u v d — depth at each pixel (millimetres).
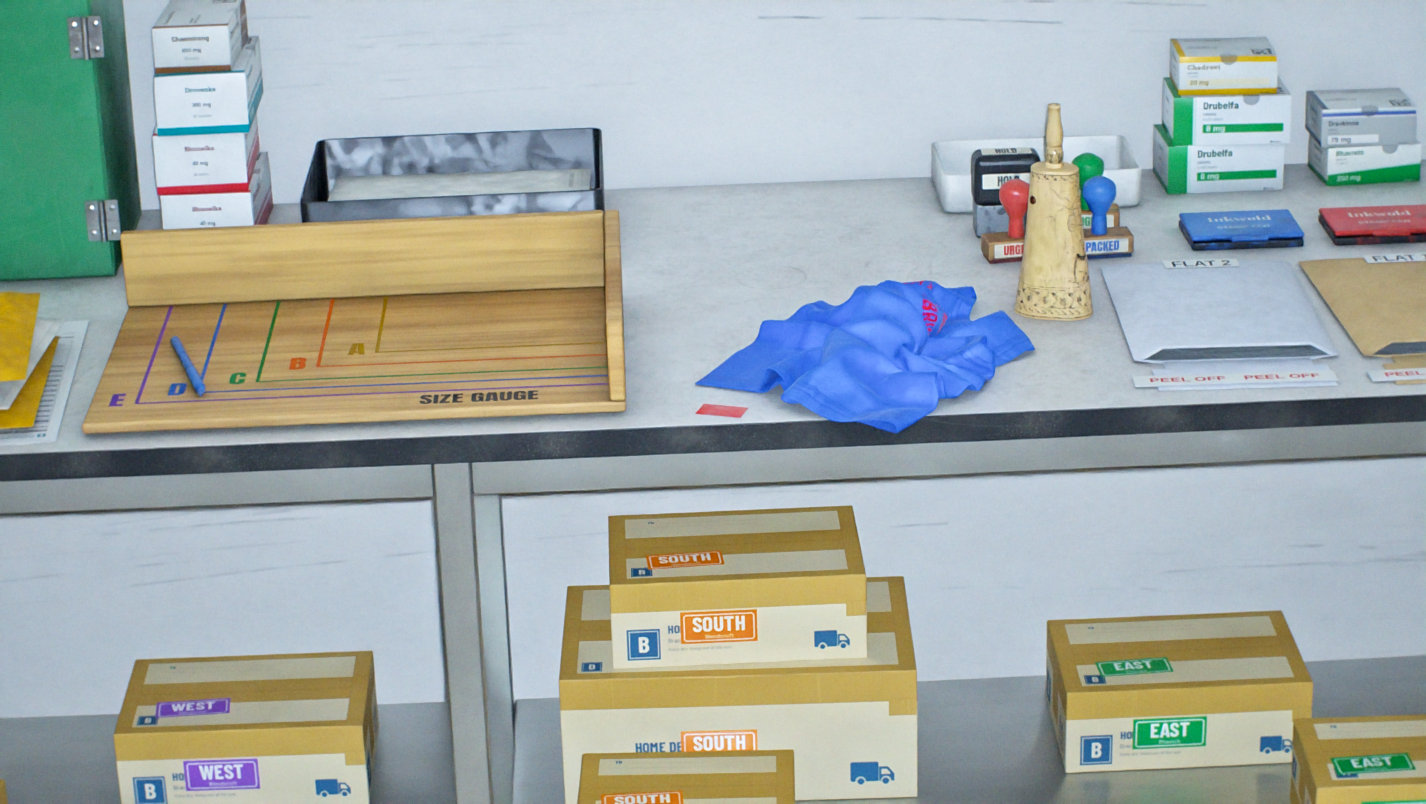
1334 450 2665
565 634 3132
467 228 2853
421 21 3139
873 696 3045
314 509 3325
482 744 2728
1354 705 3235
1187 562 3388
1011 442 2650
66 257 2977
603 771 2903
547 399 2623
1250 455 2663
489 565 3223
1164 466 3346
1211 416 2612
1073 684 3106
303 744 3073
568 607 3191
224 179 3031
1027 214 2797
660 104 3180
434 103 3170
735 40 3159
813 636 3052
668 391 2670
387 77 3159
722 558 3073
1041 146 3193
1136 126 3208
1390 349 2706
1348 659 3335
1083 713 3096
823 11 3152
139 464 2589
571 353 2723
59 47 2903
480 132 3160
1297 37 3180
